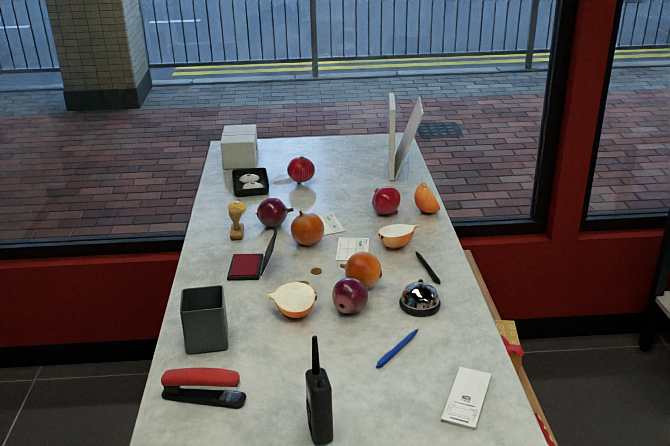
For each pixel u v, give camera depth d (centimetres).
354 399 120.2
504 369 126.1
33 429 242.0
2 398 256.2
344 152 217.6
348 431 113.6
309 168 192.8
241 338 135.9
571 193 250.0
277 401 120.2
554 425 238.1
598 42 224.4
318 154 216.7
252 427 114.9
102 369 269.3
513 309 273.0
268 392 122.2
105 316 263.3
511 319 275.1
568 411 243.8
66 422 244.6
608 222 263.7
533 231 263.7
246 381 124.9
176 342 135.3
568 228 256.9
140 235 259.9
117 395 256.2
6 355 268.7
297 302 139.4
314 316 141.7
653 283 258.7
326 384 106.8
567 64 233.5
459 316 140.6
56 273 253.2
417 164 208.1
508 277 265.7
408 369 126.7
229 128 214.6
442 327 137.5
